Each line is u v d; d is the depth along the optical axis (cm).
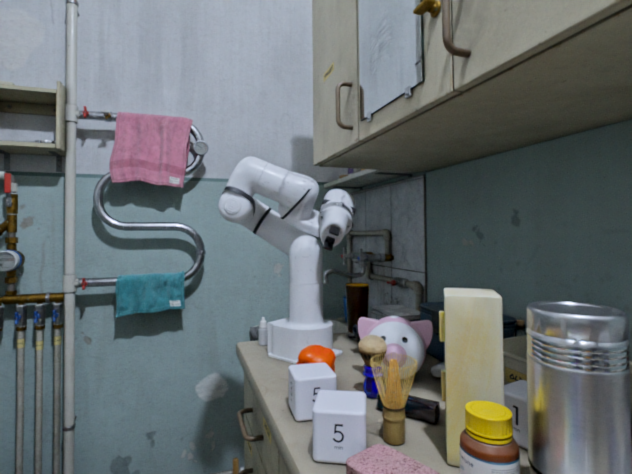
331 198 87.5
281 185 87.9
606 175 68.7
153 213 149.2
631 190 64.8
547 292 80.0
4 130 134.9
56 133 127.0
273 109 164.9
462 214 105.0
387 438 51.6
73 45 134.2
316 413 47.4
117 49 146.7
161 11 151.9
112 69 146.0
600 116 63.0
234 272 158.1
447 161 102.4
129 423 144.7
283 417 59.5
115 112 145.9
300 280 87.3
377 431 55.0
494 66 45.0
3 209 134.1
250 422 91.6
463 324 46.5
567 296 75.7
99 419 141.6
